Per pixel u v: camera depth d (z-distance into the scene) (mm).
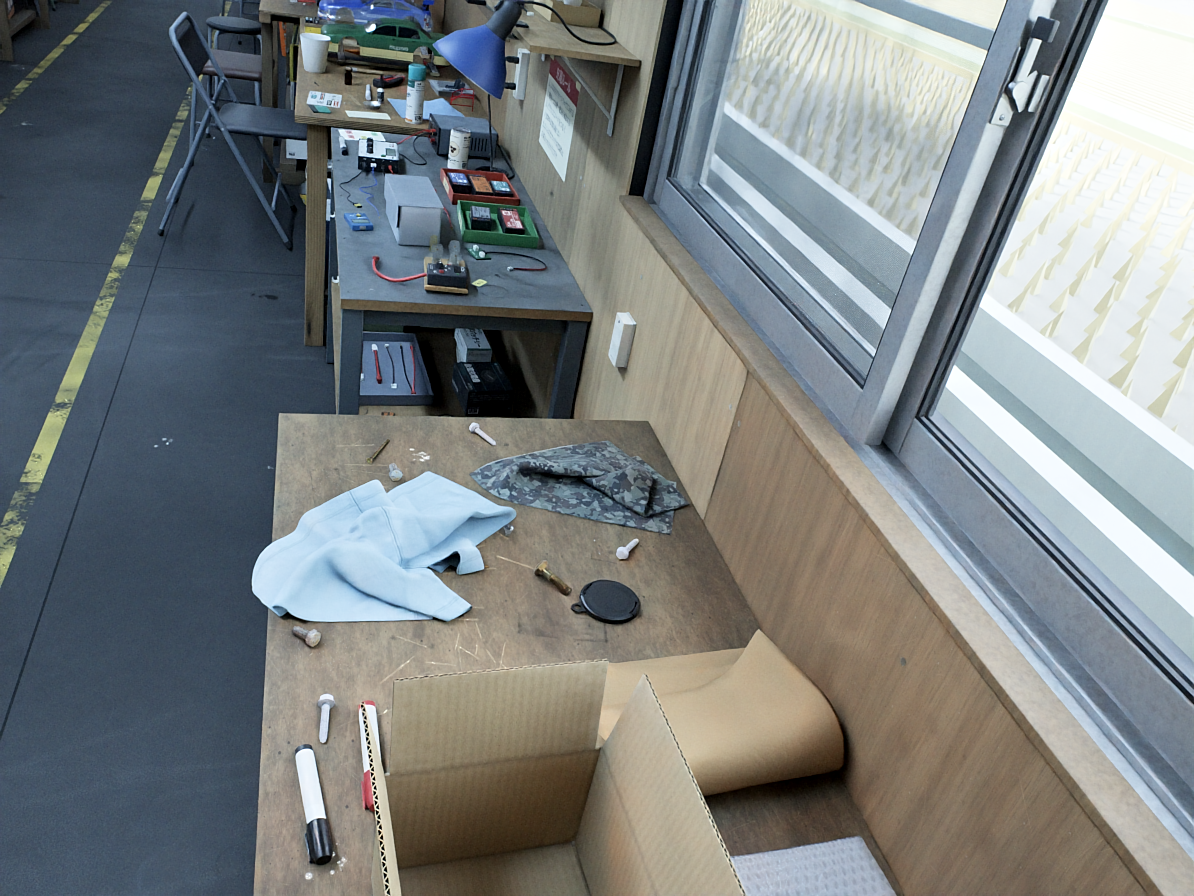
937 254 946
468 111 3063
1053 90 849
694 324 1418
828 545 1049
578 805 854
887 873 922
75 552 2139
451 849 835
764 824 946
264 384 2881
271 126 3587
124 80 5373
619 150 1768
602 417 1849
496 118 2925
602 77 1876
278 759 913
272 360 3010
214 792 1692
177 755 1743
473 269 1991
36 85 5017
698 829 672
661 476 1448
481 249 2085
